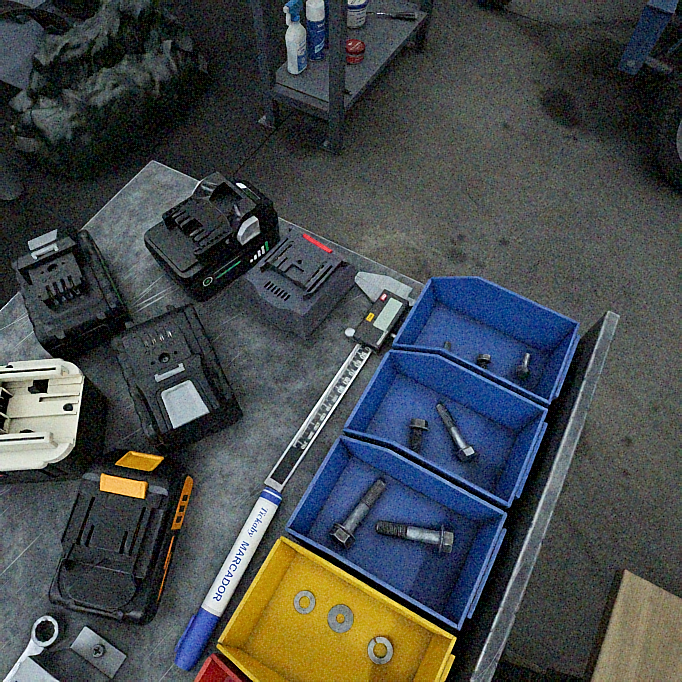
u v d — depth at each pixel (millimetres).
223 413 392
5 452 352
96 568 350
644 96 2040
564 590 1167
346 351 470
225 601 359
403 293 497
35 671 293
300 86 1731
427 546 388
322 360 465
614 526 1238
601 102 2008
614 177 1807
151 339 410
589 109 1984
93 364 457
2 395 370
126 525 352
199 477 413
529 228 1680
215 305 490
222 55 2086
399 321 486
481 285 438
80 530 350
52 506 398
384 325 469
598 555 1205
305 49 1719
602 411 1381
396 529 384
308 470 418
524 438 396
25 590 368
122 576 348
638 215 1724
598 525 1239
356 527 385
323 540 389
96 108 1636
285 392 449
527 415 397
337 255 457
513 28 2239
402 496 406
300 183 1749
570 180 1792
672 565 1195
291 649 353
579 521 1243
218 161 1791
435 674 299
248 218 459
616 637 432
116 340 416
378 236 1647
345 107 1687
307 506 379
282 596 369
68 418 372
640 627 436
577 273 1599
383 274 511
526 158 1837
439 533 380
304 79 1749
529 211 1716
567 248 1645
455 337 475
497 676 689
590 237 1670
